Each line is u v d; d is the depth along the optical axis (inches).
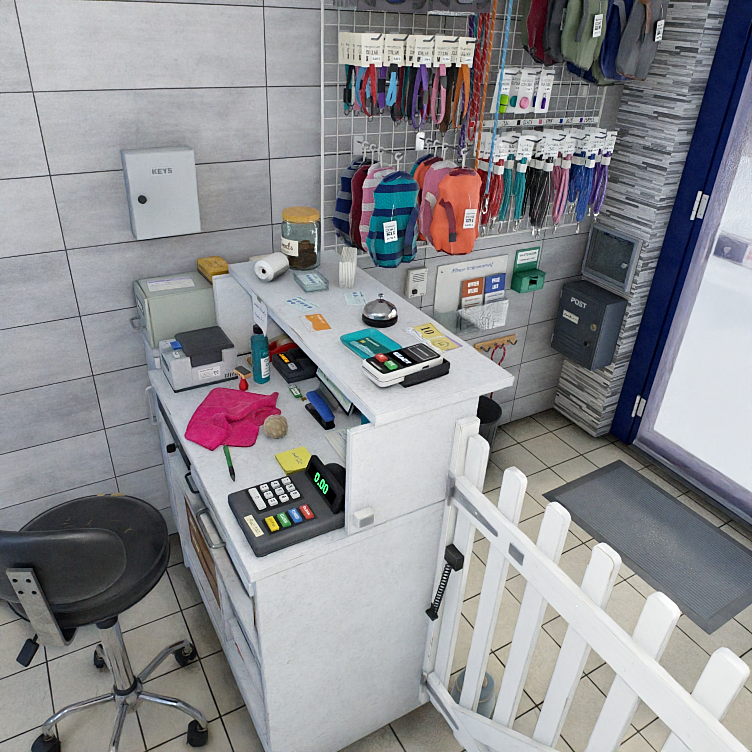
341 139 76.19
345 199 75.77
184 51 63.00
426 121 76.61
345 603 53.93
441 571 57.77
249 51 66.15
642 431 112.81
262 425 62.43
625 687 40.46
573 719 69.90
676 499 103.47
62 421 74.79
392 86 68.32
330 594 52.25
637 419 113.21
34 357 69.60
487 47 80.41
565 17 73.76
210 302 70.78
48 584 44.19
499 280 100.34
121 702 63.12
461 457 51.16
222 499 52.89
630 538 94.99
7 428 71.74
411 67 69.28
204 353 66.00
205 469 56.16
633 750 67.05
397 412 45.87
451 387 48.91
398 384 48.93
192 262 73.89
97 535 43.97
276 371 71.70
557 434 118.29
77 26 57.44
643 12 75.23
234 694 70.67
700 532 96.78
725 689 33.49
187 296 69.03
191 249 73.09
